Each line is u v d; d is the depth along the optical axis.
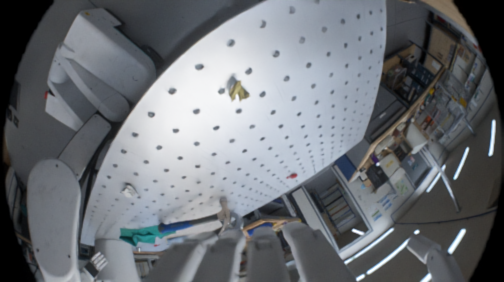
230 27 0.138
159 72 0.730
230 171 0.387
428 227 0.991
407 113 0.864
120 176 0.236
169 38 0.601
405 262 0.886
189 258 0.050
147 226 0.477
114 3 0.250
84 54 0.212
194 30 0.628
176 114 0.204
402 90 1.763
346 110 0.379
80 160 0.220
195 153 0.285
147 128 0.196
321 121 0.372
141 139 0.205
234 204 0.598
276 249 0.051
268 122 0.299
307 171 0.636
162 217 0.456
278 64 0.204
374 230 2.544
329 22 0.159
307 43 0.186
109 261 0.381
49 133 0.395
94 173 0.753
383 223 2.490
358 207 2.987
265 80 0.220
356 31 0.178
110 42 0.261
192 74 0.169
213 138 0.274
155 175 0.283
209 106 0.219
